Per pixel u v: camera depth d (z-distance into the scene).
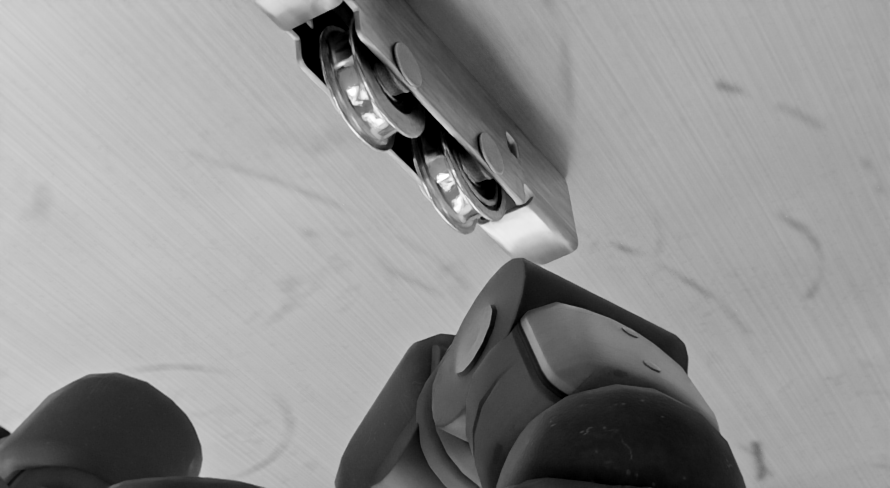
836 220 0.461
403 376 0.221
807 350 0.514
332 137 0.413
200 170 0.418
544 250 0.421
